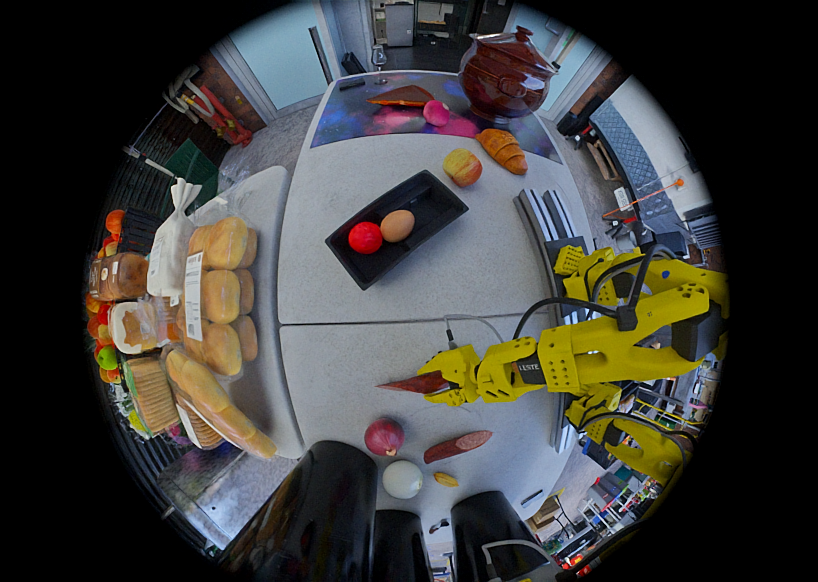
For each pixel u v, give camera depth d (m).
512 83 0.116
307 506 0.104
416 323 0.257
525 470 0.257
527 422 0.257
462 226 0.257
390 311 0.257
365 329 0.257
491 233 0.257
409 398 0.257
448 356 0.184
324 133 0.254
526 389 0.125
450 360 0.182
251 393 0.257
